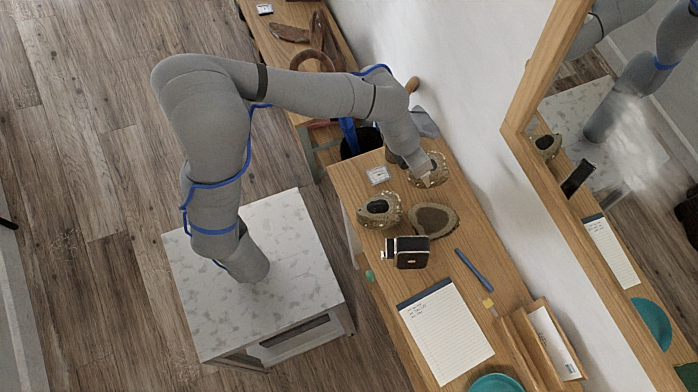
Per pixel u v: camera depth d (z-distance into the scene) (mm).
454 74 956
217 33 2180
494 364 970
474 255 1056
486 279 1029
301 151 2001
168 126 1972
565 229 745
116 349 1628
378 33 1321
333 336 1594
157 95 519
